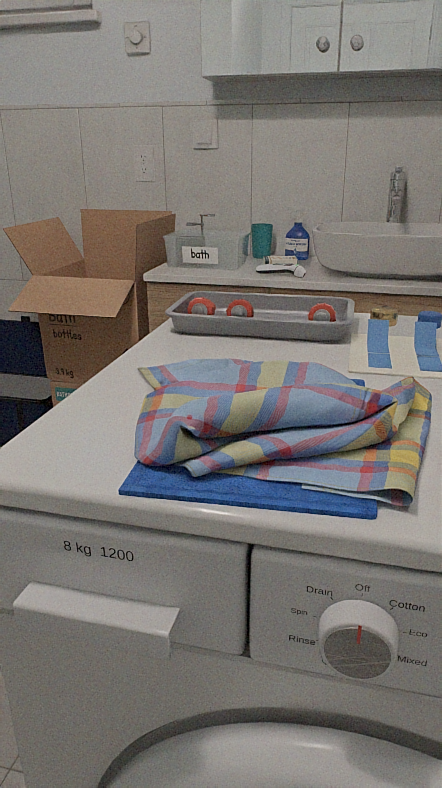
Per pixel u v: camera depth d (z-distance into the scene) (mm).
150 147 1965
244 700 444
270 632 407
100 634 412
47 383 2370
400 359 657
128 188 2042
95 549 418
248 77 1721
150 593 421
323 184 1880
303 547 376
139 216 2041
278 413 442
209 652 437
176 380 596
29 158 2091
